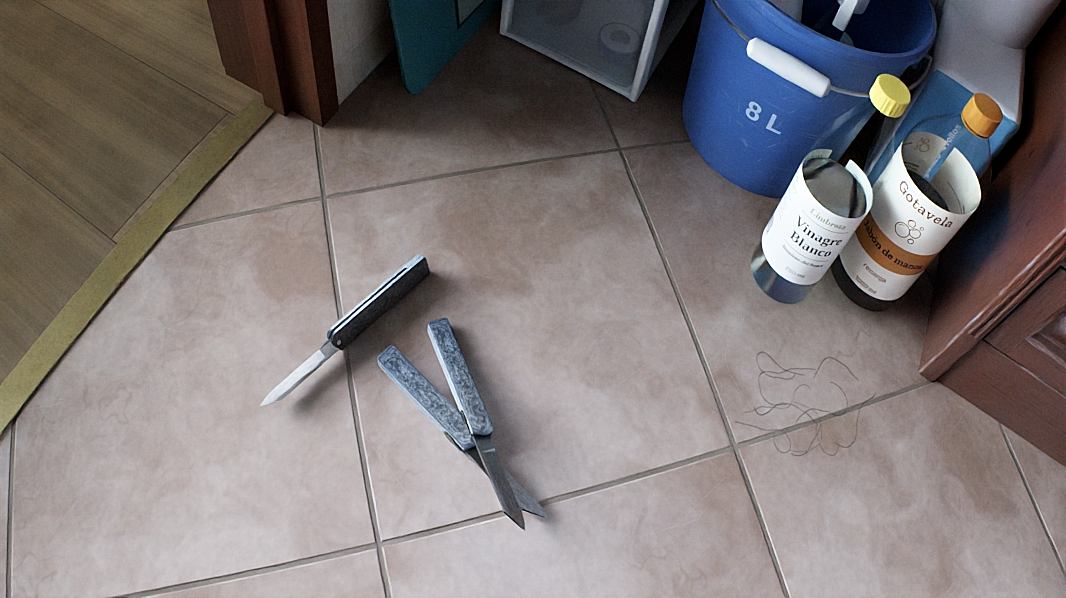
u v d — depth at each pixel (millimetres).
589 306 684
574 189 748
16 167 688
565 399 637
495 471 576
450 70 811
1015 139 657
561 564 569
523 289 684
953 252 726
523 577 561
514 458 606
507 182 742
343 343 625
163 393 594
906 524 614
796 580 581
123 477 555
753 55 602
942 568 596
